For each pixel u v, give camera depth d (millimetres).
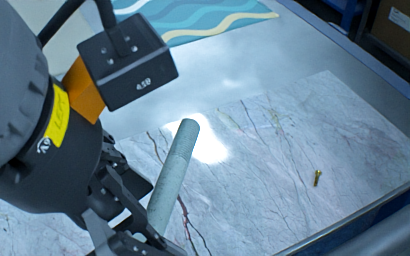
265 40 894
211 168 655
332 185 618
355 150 664
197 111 748
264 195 614
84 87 252
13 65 210
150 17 971
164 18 966
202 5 1002
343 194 605
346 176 628
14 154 240
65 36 929
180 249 328
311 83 787
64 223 597
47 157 243
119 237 253
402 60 2219
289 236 562
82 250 565
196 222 588
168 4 1009
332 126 705
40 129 240
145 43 248
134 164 668
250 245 557
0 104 206
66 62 862
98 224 267
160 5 1007
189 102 766
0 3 216
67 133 250
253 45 882
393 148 661
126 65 242
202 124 723
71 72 268
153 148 690
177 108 756
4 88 206
